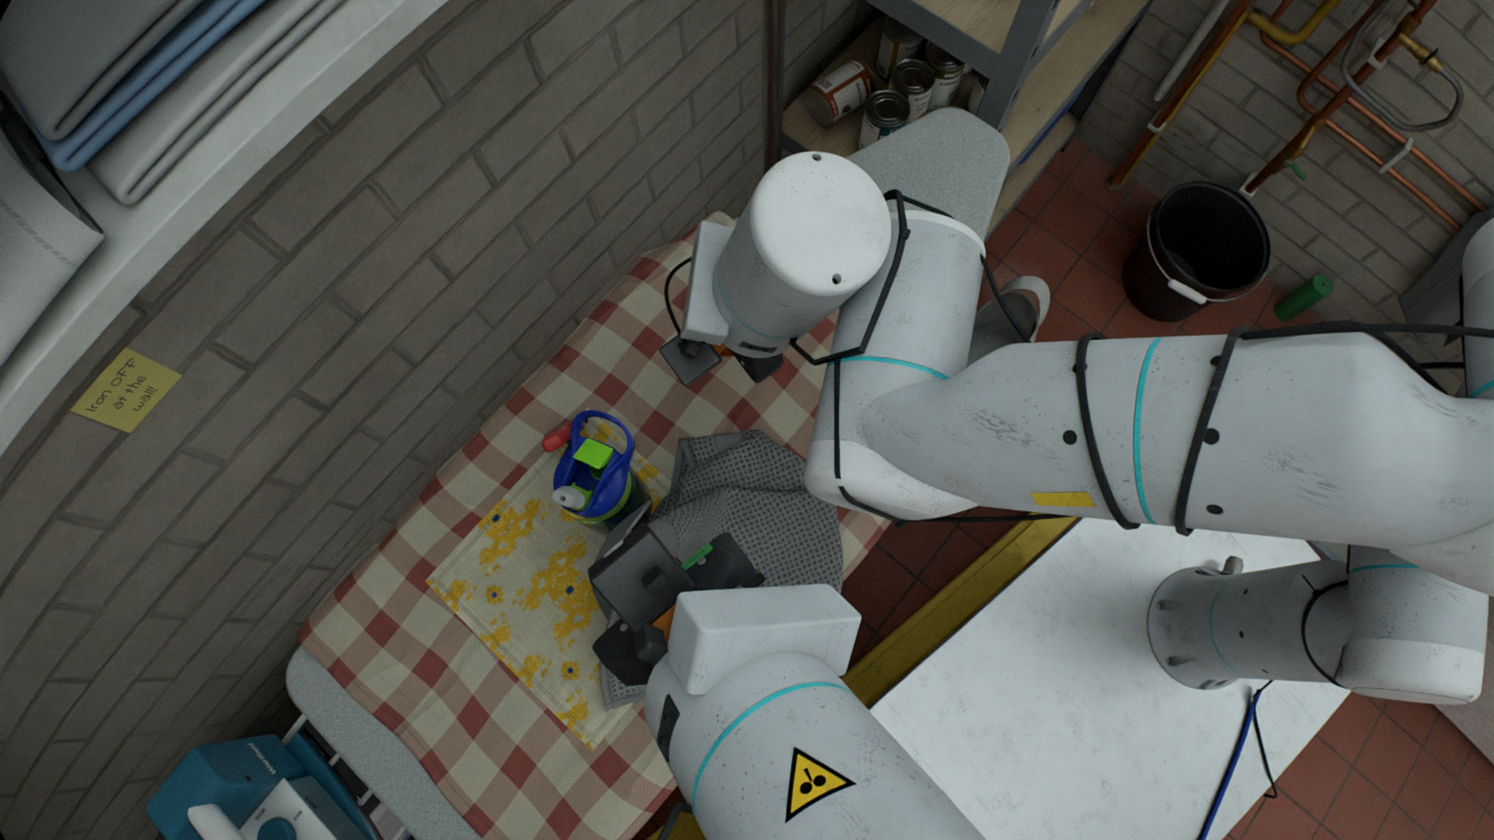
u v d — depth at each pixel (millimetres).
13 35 259
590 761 716
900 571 1624
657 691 373
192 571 844
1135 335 1766
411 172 751
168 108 293
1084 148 1914
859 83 1273
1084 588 943
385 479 1088
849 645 382
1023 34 802
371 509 1108
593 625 751
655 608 395
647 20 896
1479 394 297
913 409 458
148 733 954
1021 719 901
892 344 493
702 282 597
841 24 1332
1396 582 553
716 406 814
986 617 936
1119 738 891
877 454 477
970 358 1754
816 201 470
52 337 284
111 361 587
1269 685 901
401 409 1010
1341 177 1448
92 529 673
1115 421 369
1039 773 883
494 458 800
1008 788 879
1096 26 1389
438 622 756
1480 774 1447
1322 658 630
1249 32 1361
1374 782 1464
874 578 1621
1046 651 923
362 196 718
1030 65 862
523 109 826
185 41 282
